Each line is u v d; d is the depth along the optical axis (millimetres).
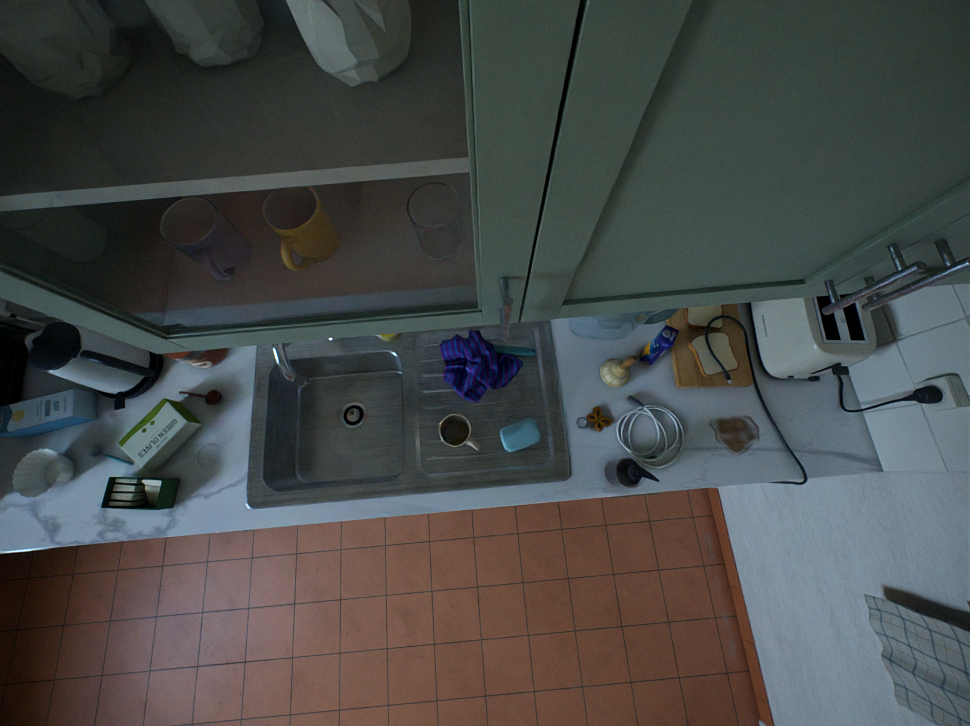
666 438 1074
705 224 425
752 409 1098
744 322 1169
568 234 405
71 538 1034
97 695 1707
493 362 1116
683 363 1117
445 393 1128
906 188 394
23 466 1040
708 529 1850
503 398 1121
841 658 1234
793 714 1465
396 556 1839
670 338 990
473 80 238
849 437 1073
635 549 1831
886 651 1015
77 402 1074
